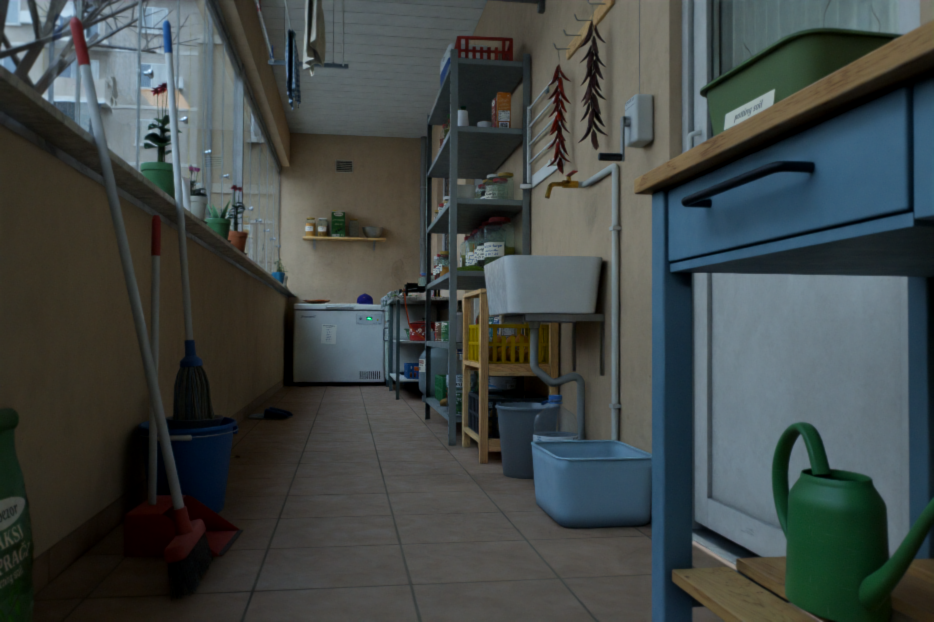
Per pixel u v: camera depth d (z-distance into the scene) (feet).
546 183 12.115
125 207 7.555
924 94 2.074
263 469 10.451
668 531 3.670
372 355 27.131
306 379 26.779
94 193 6.624
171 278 9.569
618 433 8.759
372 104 25.375
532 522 7.586
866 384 4.975
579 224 10.376
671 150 7.497
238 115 17.906
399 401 21.075
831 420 5.330
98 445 6.794
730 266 3.367
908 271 3.574
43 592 5.469
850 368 5.134
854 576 2.967
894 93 2.169
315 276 29.025
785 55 2.953
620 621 4.976
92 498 6.646
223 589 5.554
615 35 9.043
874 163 2.248
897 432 4.692
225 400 13.969
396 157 29.574
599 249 9.545
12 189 5.001
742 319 6.539
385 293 29.395
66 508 6.026
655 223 3.789
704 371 7.120
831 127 2.450
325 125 27.968
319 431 14.535
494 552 6.533
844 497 3.021
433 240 27.841
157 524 6.345
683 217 3.521
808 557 3.094
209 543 6.726
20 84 4.392
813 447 3.323
